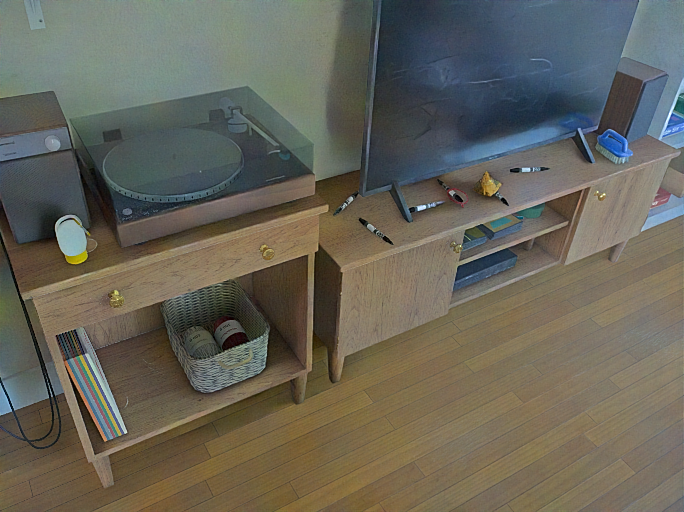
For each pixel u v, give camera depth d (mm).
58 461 1727
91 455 1550
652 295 2399
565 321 2263
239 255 1410
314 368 2034
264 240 1423
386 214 1816
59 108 1231
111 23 1405
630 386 2035
